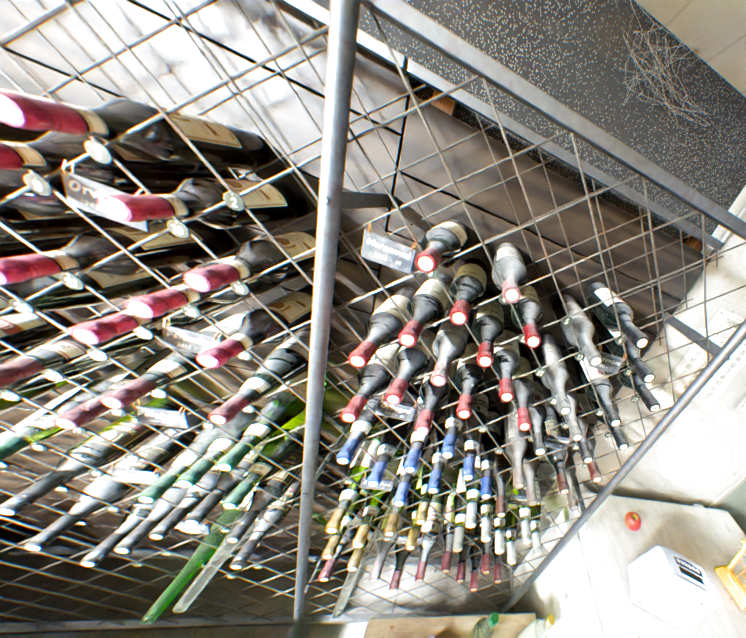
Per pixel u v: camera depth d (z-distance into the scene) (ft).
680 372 3.401
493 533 3.222
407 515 3.398
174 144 1.222
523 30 1.728
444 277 2.159
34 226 1.340
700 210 1.537
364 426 2.050
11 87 1.457
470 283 1.678
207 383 2.454
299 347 2.068
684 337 3.158
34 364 1.386
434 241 1.469
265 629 3.393
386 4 0.986
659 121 2.070
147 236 1.471
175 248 1.577
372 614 3.660
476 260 2.150
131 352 2.130
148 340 1.801
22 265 1.113
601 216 2.206
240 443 1.831
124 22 1.402
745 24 1.561
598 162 2.151
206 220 1.307
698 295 2.900
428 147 1.830
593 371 2.402
